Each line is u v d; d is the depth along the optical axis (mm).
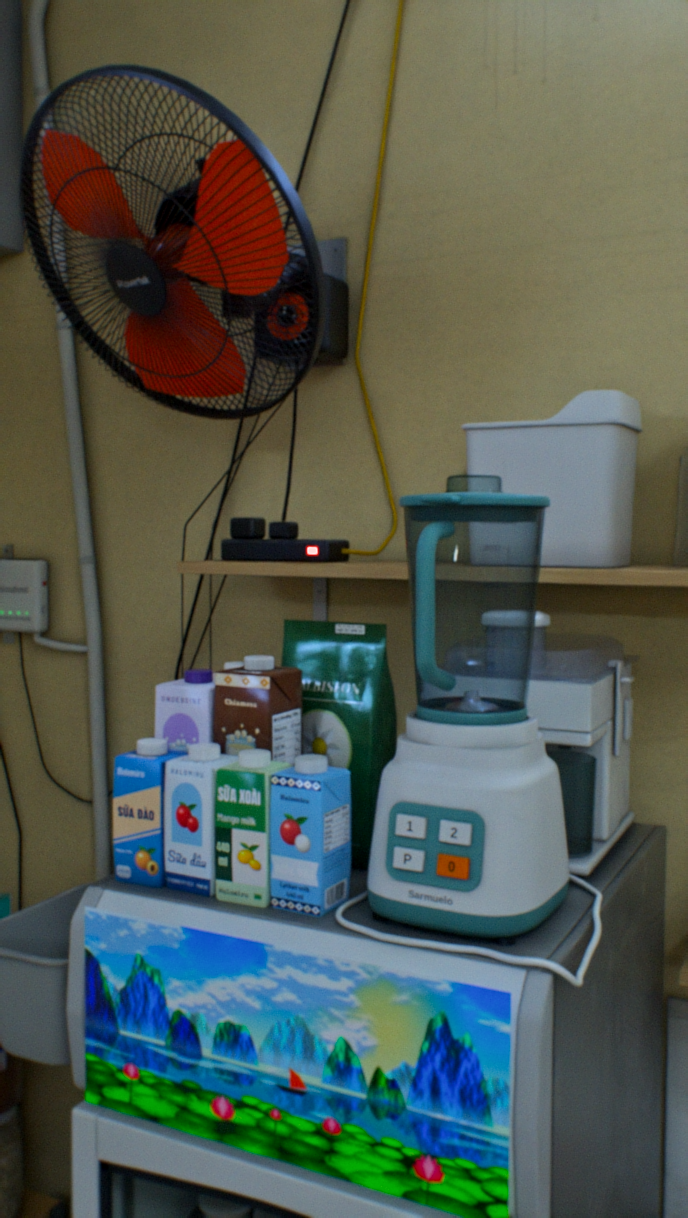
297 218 1220
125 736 1808
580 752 1236
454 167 1513
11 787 1918
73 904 1360
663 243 1390
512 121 1473
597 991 1065
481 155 1494
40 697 1888
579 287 1440
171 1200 1218
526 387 1478
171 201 1429
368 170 1572
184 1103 1052
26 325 1872
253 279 1255
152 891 1117
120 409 1788
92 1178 1113
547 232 1457
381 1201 970
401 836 1005
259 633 1683
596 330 1432
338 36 1570
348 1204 979
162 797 1124
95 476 1816
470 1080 916
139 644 1788
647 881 1278
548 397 1465
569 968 967
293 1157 998
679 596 1397
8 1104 1769
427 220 1534
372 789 1181
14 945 1266
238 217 1275
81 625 1841
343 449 1606
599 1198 1095
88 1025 1102
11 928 1265
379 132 1562
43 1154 1923
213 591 1719
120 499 1795
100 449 1809
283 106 1631
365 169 1574
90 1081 1104
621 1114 1179
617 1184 1170
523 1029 899
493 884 968
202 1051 1040
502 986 924
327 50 1594
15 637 1909
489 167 1490
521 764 1006
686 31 1368
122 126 1765
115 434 1794
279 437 1654
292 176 1628
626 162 1407
